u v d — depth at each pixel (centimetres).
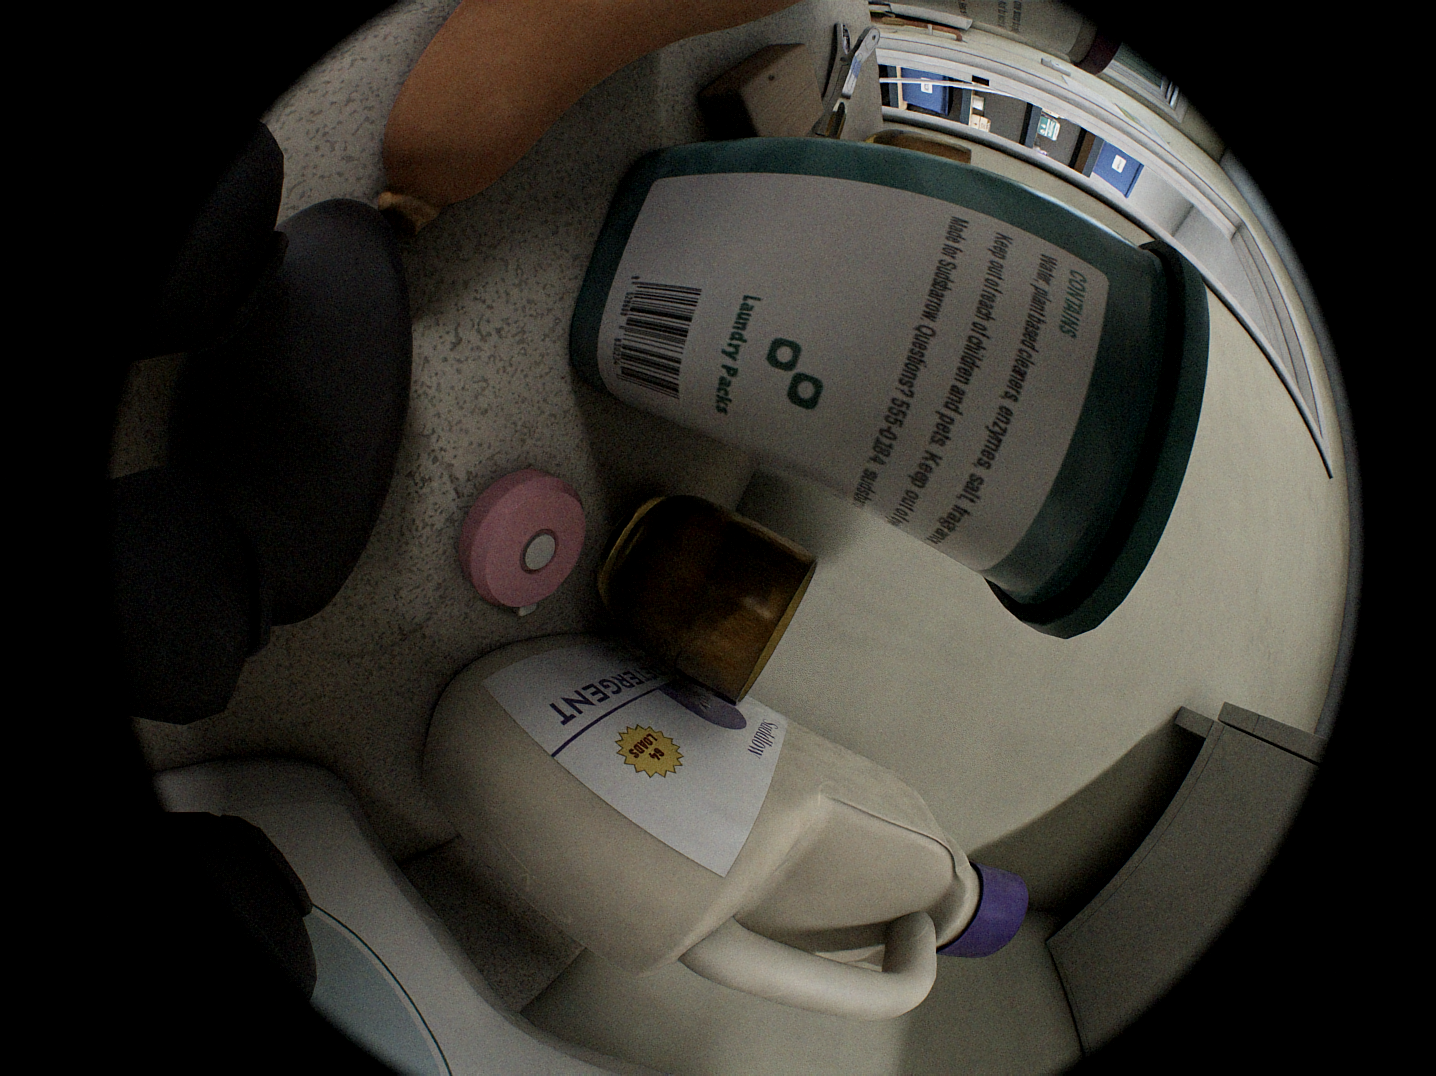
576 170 5.8
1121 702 18.4
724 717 15.7
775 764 13.1
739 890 7.0
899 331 5.5
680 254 6.9
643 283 7.5
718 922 6.5
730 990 9.9
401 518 6.9
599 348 8.7
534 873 7.1
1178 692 15.3
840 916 10.1
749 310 6.6
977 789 22.3
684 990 9.3
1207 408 14.7
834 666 27.3
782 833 9.2
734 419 7.8
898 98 80.8
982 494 5.6
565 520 10.8
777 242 5.9
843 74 8.0
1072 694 20.6
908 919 9.0
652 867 7.1
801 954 6.4
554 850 7.2
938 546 7.4
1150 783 14.5
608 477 14.3
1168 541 17.8
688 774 10.2
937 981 10.0
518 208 5.4
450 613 9.5
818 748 17.0
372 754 7.0
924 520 6.7
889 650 26.2
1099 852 15.2
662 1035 5.7
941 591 25.4
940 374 5.3
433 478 7.4
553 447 10.9
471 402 7.5
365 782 6.6
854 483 7.2
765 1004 9.1
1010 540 5.6
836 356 6.1
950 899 8.9
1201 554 15.6
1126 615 19.3
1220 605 13.6
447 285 5.2
